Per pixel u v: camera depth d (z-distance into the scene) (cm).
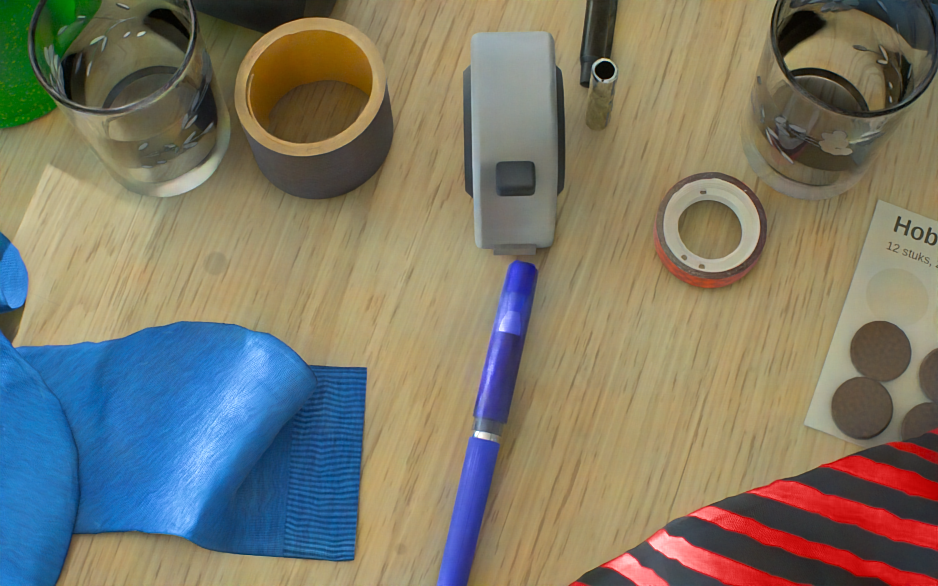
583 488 63.7
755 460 63.8
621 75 67.8
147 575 63.1
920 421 63.6
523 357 65.0
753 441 64.0
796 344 64.9
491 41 61.0
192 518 61.8
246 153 67.2
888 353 64.3
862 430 63.5
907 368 64.5
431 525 63.4
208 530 61.9
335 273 65.9
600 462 63.9
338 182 65.2
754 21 68.3
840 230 66.0
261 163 65.1
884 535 57.7
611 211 66.4
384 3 68.8
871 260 65.6
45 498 63.4
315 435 64.1
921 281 65.3
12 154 67.4
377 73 62.6
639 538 63.1
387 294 65.7
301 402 63.1
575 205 66.5
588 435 64.2
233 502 62.7
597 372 64.8
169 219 66.6
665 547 59.1
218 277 66.0
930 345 64.7
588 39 67.2
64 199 66.9
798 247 65.9
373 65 62.7
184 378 64.7
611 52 68.1
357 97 67.8
